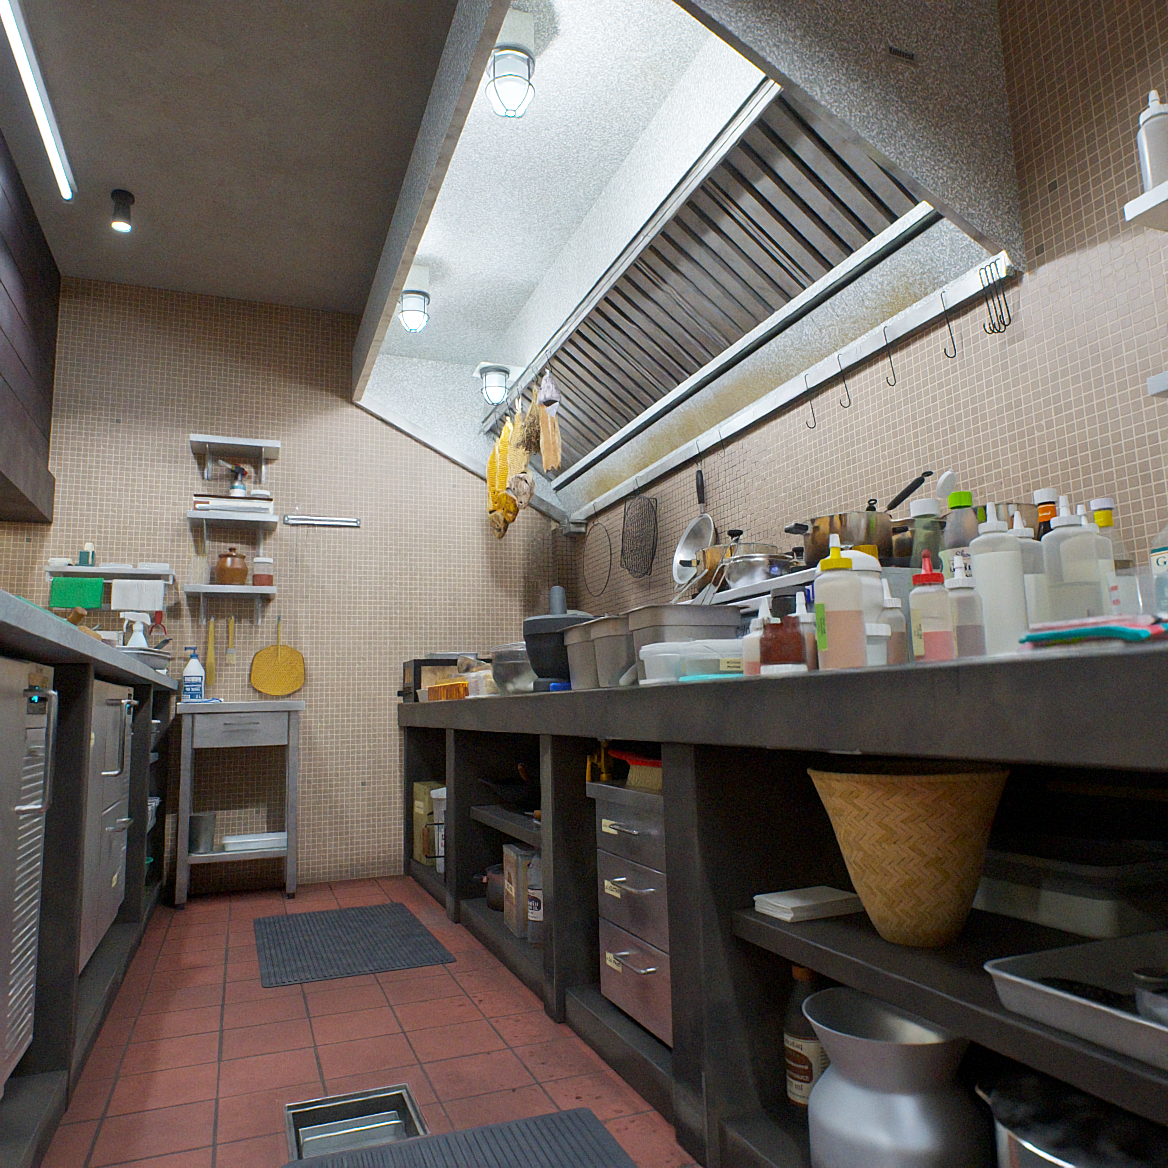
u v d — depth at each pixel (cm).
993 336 196.6
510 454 370.5
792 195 224.4
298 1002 224.6
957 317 206.9
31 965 151.2
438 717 322.2
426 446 431.8
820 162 210.3
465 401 440.3
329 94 274.8
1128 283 166.3
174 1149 149.4
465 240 326.0
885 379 229.9
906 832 117.2
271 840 355.8
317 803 389.2
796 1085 136.8
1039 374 184.8
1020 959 99.0
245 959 265.5
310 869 384.1
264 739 354.6
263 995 230.9
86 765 174.8
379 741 402.9
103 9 238.9
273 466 403.3
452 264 343.3
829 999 132.3
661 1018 167.0
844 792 121.4
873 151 178.5
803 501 262.6
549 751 213.8
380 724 404.2
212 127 288.6
